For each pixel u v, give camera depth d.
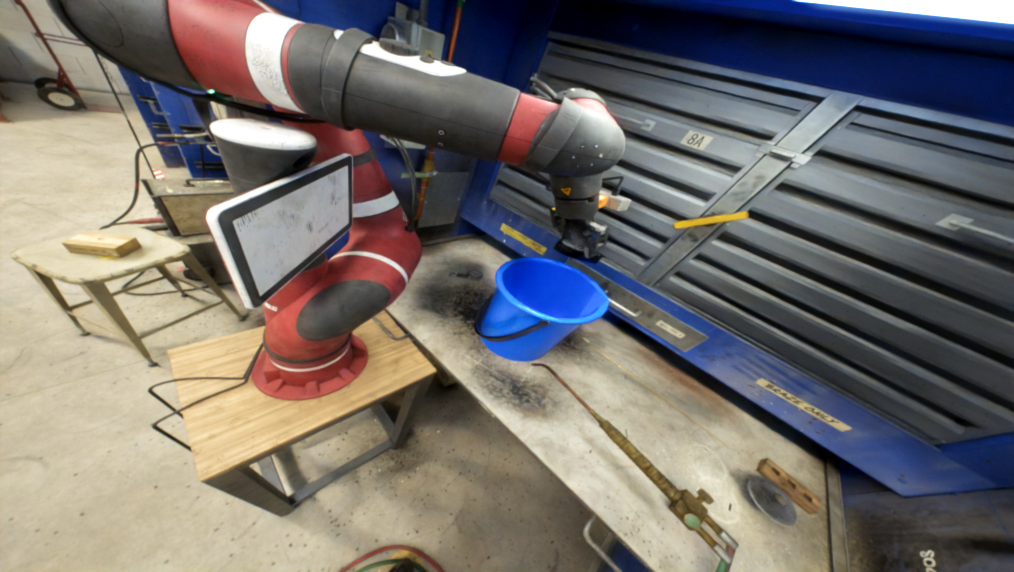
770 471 0.687
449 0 0.607
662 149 0.689
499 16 0.691
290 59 0.239
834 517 0.644
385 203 0.534
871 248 0.511
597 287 0.757
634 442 0.680
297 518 1.000
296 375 0.576
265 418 0.550
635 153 0.692
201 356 0.612
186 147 1.538
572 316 0.819
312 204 0.374
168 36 0.228
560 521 1.186
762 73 0.506
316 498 1.054
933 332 0.529
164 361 1.295
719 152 0.594
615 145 0.310
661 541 0.531
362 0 0.526
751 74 0.520
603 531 1.195
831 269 0.553
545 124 0.279
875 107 0.450
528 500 1.218
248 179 0.299
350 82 0.249
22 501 0.879
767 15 0.406
